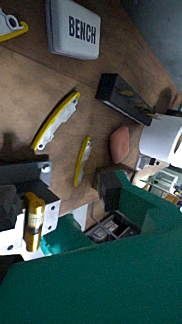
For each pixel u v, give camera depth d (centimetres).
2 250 15.0
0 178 18.1
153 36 28.3
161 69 40.6
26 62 16.3
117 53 26.0
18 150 19.6
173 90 54.1
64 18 14.8
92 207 225.7
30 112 18.8
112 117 32.5
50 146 23.2
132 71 31.3
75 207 35.9
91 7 19.3
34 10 15.0
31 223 15.8
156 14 22.8
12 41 14.7
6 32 13.5
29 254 56.0
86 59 20.9
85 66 22.2
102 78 24.9
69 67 20.3
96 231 247.8
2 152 18.2
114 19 22.7
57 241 52.1
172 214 5.5
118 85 24.2
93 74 23.9
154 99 45.0
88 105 25.7
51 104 20.5
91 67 23.0
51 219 19.0
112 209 8.0
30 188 19.6
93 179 36.6
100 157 35.3
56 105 21.2
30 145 20.6
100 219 274.2
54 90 20.0
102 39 22.5
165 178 472.1
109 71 26.3
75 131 25.9
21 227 15.7
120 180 7.6
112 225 270.3
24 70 16.5
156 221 5.2
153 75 38.6
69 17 15.1
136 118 34.2
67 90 21.5
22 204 16.6
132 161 51.8
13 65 15.6
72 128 25.1
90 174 35.0
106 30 22.4
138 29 27.4
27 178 21.0
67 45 16.0
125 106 28.3
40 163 21.7
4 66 15.0
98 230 250.5
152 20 24.3
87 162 32.2
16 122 18.0
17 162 19.7
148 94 40.8
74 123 25.0
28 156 21.0
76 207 36.2
